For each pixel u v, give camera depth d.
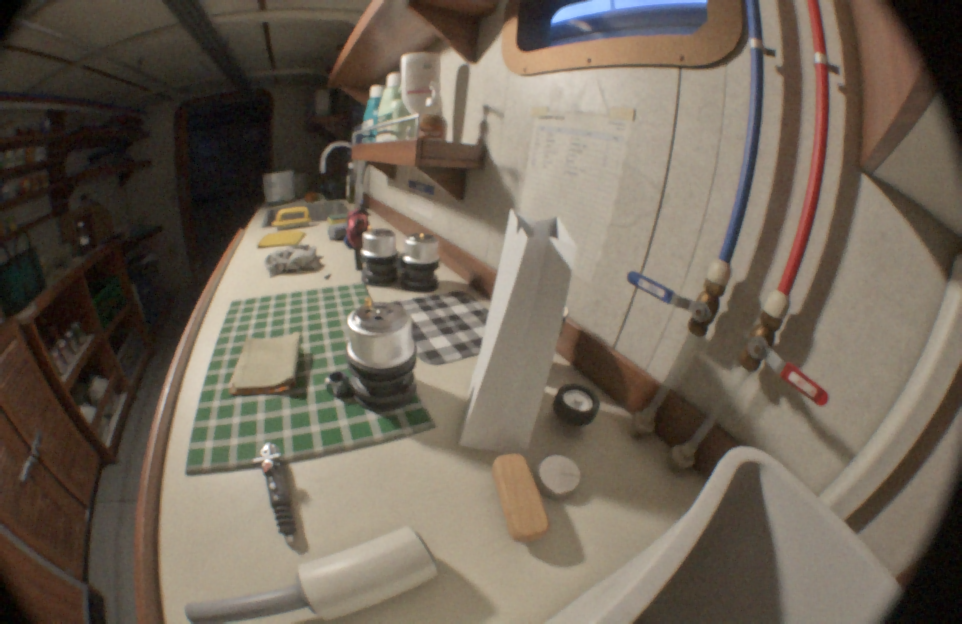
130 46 0.414
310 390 0.374
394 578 0.159
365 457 0.301
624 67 0.285
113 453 0.716
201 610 0.089
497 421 0.325
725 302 0.257
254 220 1.226
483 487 0.283
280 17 0.757
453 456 0.316
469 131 0.636
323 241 0.957
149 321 1.600
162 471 0.206
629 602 0.051
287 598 0.130
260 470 0.256
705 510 0.075
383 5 0.420
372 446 0.315
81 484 0.429
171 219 2.008
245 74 1.456
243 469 0.250
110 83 0.612
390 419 0.351
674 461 0.283
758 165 0.186
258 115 3.287
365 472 0.284
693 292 0.293
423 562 0.173
